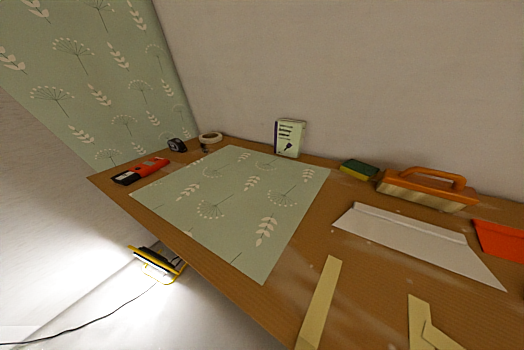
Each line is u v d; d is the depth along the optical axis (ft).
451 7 0.927
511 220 1.141
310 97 1.656
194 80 2.363
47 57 1.490
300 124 1.651
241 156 2.062
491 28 0.904
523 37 0.873
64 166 1.874
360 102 1.456
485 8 0.876
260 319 0.730
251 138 2.518
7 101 1.421
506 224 1.114
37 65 1.466
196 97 2.579
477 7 0.886
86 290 2.682
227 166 1.862
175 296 2.640
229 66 1.916
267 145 2.336
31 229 1.868
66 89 1.654
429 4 0.958
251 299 0.793
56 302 2.393
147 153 2.564
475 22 0.918
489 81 1.021
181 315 2.434
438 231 1.043
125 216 2.699
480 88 1.056
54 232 2.045
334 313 0.740
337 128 1.714
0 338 2.045
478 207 1.249
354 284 0.836
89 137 1.942
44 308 2.301
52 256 2.129
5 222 1.692
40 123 1.612
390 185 1.325
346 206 1.295
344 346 0.653
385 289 0.814
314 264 0.925
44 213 1.901
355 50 1.254
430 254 0.944
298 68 1.543
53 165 1.801
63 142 1.790
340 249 0.995
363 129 1.587
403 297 0.784
